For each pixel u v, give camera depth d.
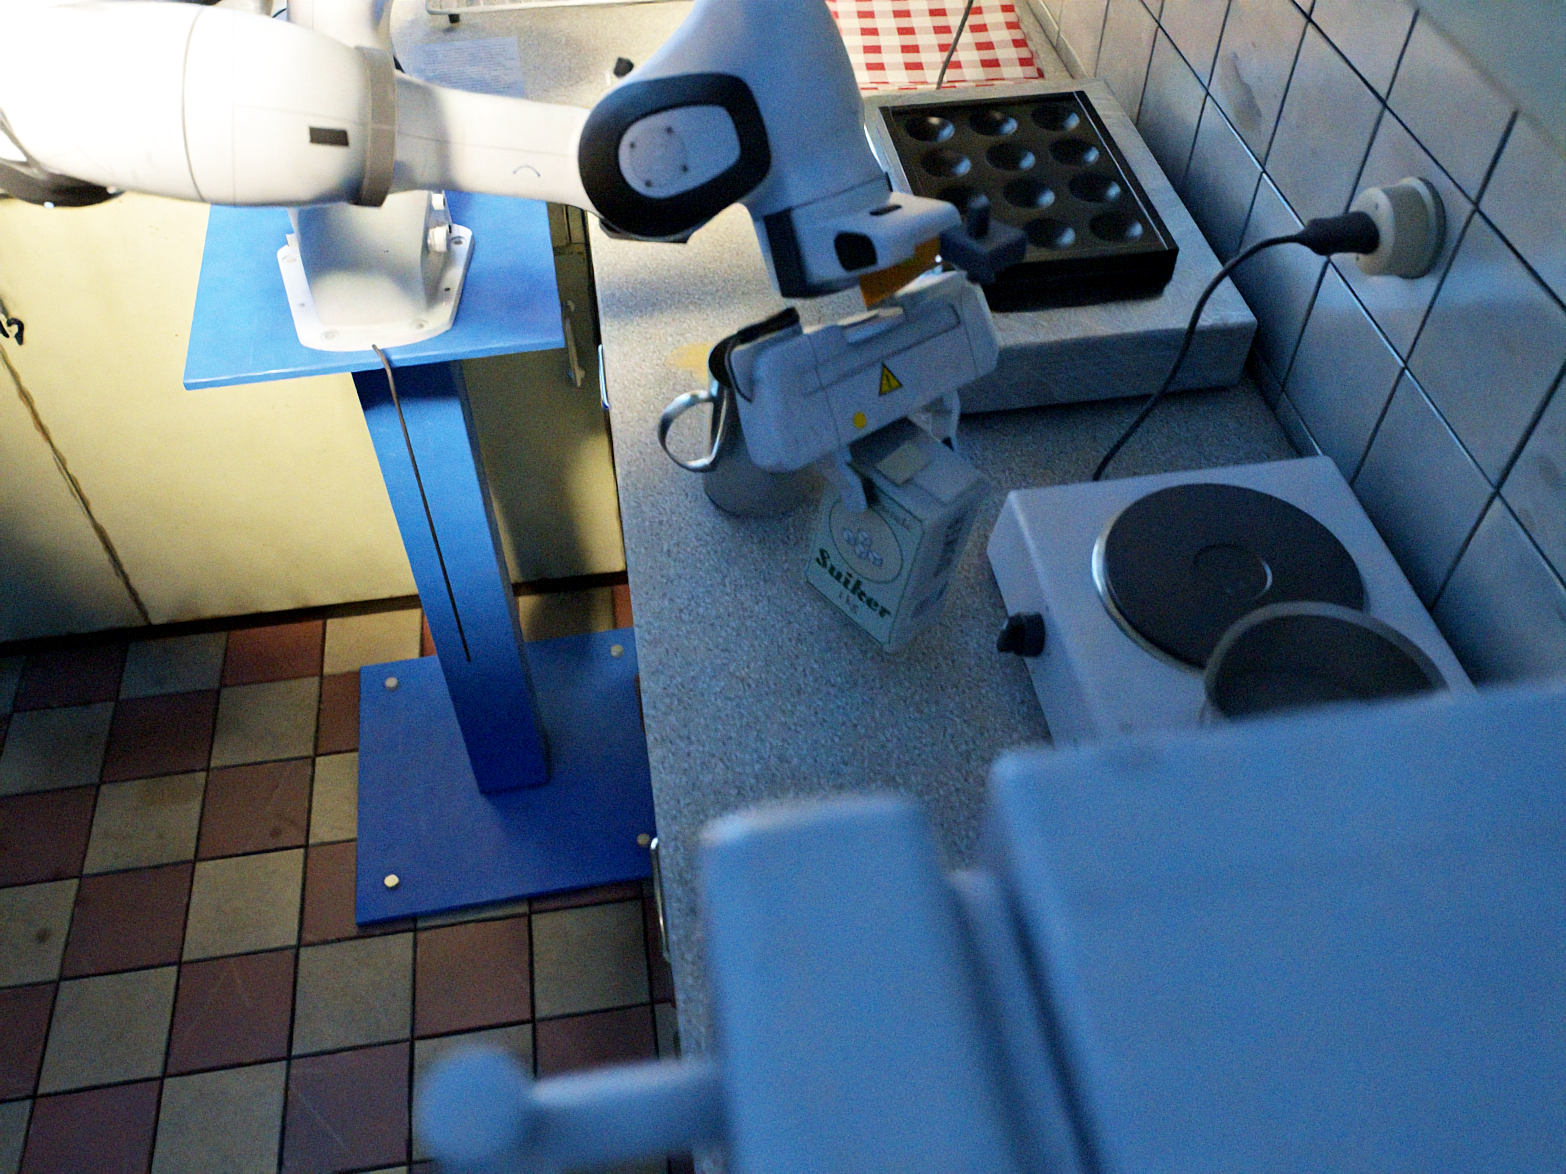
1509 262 0.858
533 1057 1.718
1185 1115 0.234
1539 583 0.866
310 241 1.207
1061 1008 0.254
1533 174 0.828
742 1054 0.249
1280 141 1.125
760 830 0.277
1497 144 0.857
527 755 1.911
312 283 1.209
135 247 1.572
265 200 0.784
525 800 1.952
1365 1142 0.232
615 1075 0.288
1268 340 1.185
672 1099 0.281
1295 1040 0.243
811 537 1.082
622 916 1.846
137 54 0.733
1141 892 0.263
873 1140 0.235
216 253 1.326
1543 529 0.857
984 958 0.271
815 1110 0.239
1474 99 0.874
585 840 1.909
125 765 2.006
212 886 1.874
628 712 2.057
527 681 1.830
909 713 0.968
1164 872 0.266
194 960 1.804
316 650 2.152
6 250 1.548
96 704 2.080
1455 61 0.888
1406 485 1.002
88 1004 1.760
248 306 1.270
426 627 2.184
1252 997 0.249
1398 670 0.825
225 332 1.244
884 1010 0.251
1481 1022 0.246
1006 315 1.137
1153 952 0.255
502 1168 0.270
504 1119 0.267
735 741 0.951
